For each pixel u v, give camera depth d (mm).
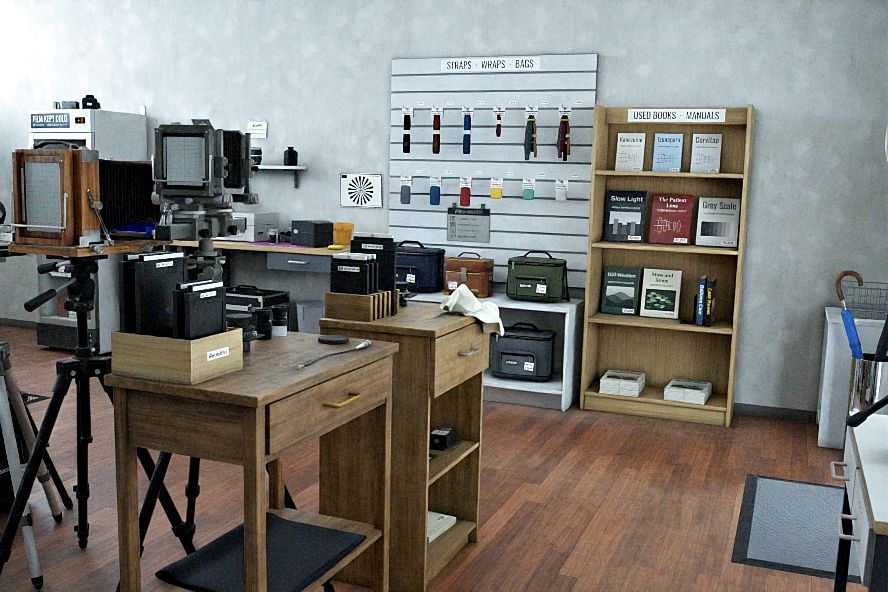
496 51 4913
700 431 4290
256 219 5243
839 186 4324
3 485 2947
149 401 1724
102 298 5590
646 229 4702
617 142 4686
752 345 4575
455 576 2648
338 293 2498
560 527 3048
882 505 1345
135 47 5862
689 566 2754
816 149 4344
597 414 4562
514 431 4213
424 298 4820
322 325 2496
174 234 2143
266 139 5553
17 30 6250
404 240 5053
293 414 1731
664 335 4733
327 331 2501
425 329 2376
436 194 5047
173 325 1711
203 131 2204
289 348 2062
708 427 4365
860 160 4273
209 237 2341
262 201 5619
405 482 2463
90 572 2591
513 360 4766
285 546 2076
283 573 1932
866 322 3936
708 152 4505
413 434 2435
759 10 4366
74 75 6093
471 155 5017
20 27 6236
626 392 4565
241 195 2415
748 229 4514
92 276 5514
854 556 2837
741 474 3656
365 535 2157
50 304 5823
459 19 4973
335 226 5228
